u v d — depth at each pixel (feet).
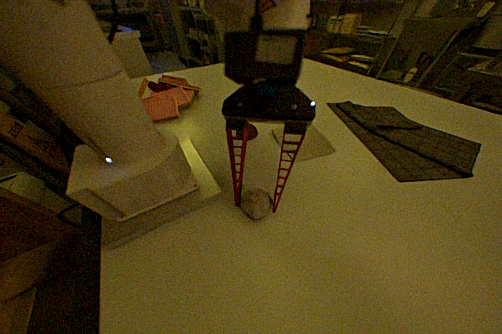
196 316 0.576
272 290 0.623
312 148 1.165
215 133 1.353
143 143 0.654
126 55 2.824
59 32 0.372
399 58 8.274
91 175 0.642
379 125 1.294
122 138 0.588
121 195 0.667
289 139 1.234
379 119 1.419
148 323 0.565
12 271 2.261
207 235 0.772
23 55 0.369
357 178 0.997
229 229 0.790
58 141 5.193
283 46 0.397
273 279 0.647
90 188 0.598
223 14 0.626
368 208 0.856
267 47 0.405
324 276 0.652
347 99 1.755
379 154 1.138
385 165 1.063
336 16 8.944
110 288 0.636
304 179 0.998
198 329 0.553
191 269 0.676
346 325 0.554
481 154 1.127
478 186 0.941
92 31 0.422
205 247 0.735
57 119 4.669
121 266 0.688
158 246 0.741
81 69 0.428
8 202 1.691
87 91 0.459
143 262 0.697
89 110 0.488
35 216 1.926
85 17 0.403
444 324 0.552
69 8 0.370
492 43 5.340
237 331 0.548
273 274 0.659
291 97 0.652
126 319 0.573
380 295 0.608
